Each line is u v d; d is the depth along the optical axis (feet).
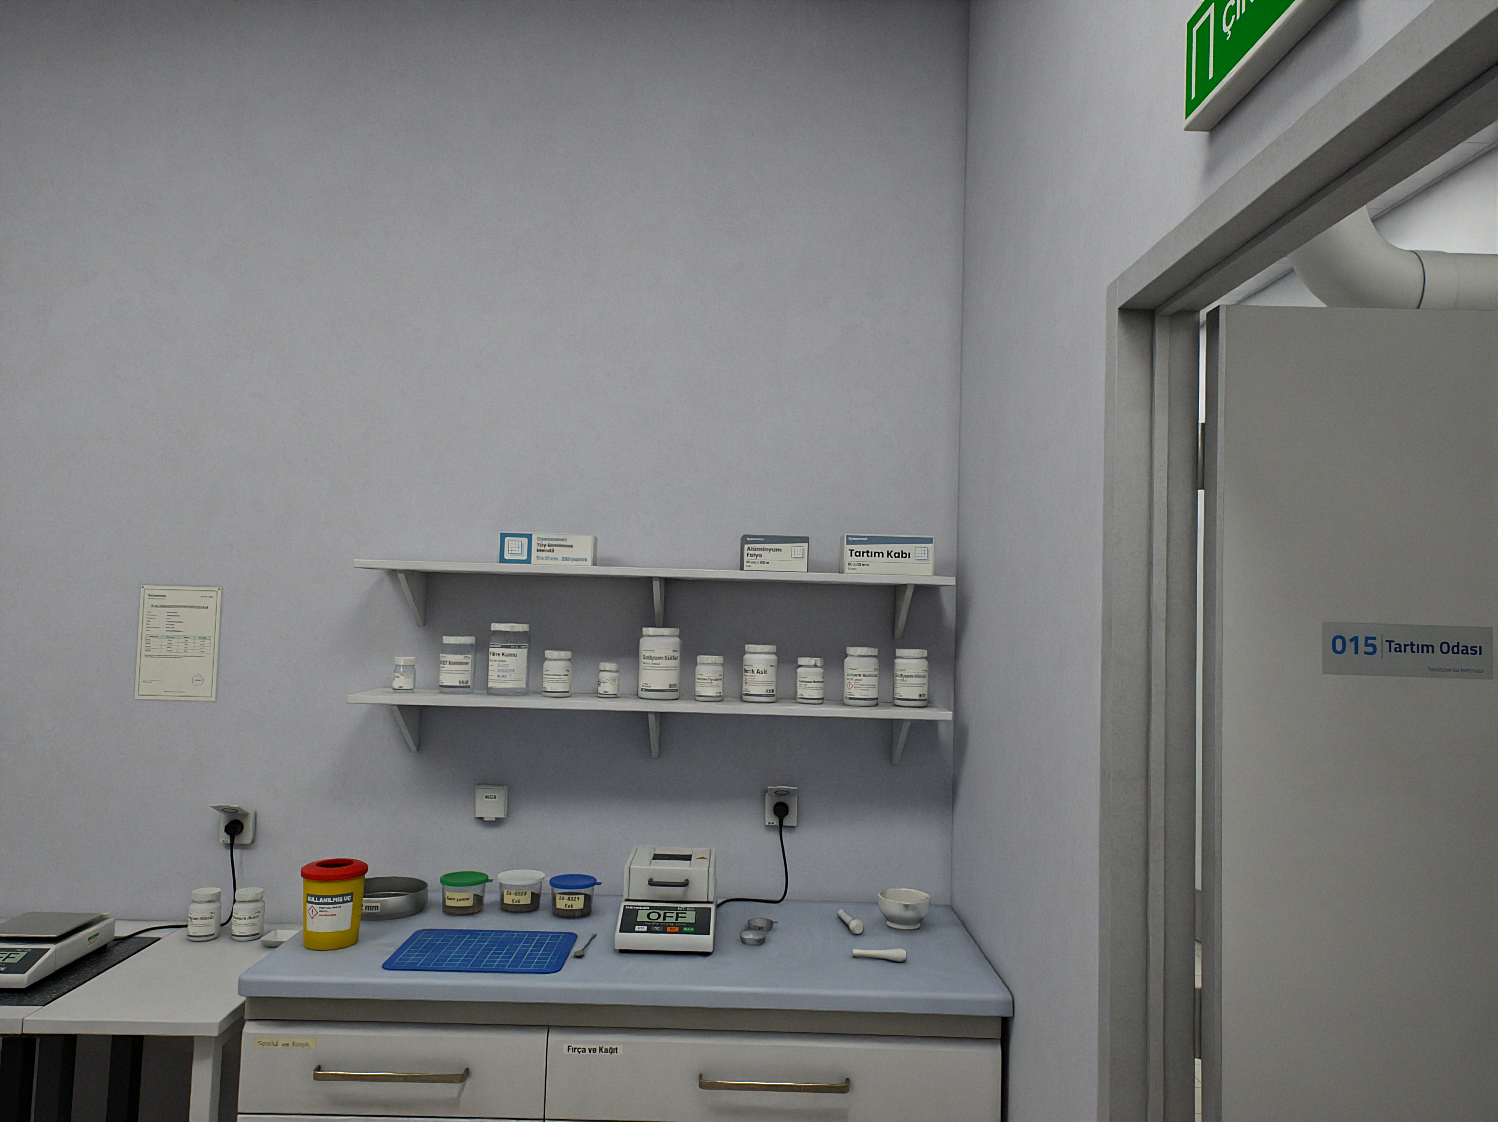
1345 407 5.219
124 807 9.162
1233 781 5.132
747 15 9.508
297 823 9.161
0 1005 7.238
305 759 9.186
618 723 9.210
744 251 9.409
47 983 7.623
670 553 9.281
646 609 9.257
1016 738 7.130
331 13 9.494
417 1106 7.068
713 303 9.386
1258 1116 5.059
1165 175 4.858
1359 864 5.116
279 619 9.242
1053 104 6.716
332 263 9.390
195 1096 7.085
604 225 9.415
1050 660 6.403
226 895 9.130
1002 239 7.954
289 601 9.249
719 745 9.205
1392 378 5.226
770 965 7.454
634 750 9.200
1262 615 5.170
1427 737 5.145
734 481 9.313
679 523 9.294
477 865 9.149
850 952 7.788
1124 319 5.405
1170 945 5.259
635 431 9.330
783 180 9.440
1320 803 5.128
